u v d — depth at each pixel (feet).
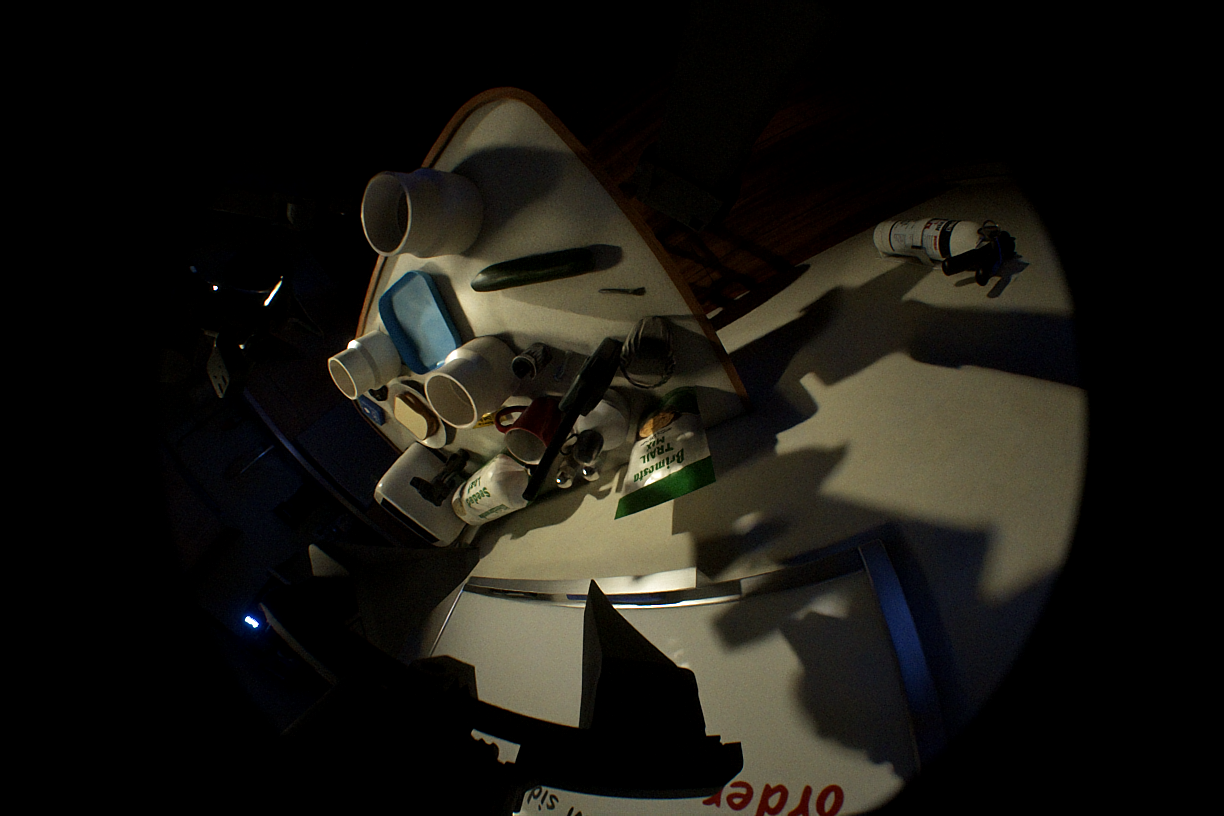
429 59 1.209
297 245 2.733
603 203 0.820
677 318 1.061
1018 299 0.365
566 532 1.477
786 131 1.616
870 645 0.312
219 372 0.299
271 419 2.180
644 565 0.972
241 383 0.373
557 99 1.761
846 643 0.352
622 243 0.909
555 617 0.948
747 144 0.268
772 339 1.614
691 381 1.231
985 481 0.322
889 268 1.194
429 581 0.282
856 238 1.874
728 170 0.343
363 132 1.758
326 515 3.398
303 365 2.824
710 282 2.937
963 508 0.343
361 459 3.325
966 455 0.400
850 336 1.097
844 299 1.348
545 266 0.903
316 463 2.730
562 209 0.850
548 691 0.657
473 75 1.479
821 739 0.226
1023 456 0.248
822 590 0.483
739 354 1.763
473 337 1.279
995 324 0.447
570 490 1.845
